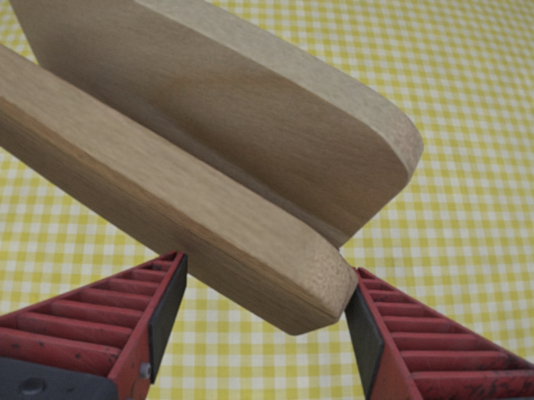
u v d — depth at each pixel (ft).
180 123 0.561
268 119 0.445
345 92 0.375
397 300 0.376
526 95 1.822
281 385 1.278
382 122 0.371
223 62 0.401
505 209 1.574
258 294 0.426
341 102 0.371
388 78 1.770
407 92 1.750
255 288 0.410
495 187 1.609
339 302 0.339
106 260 1.385
